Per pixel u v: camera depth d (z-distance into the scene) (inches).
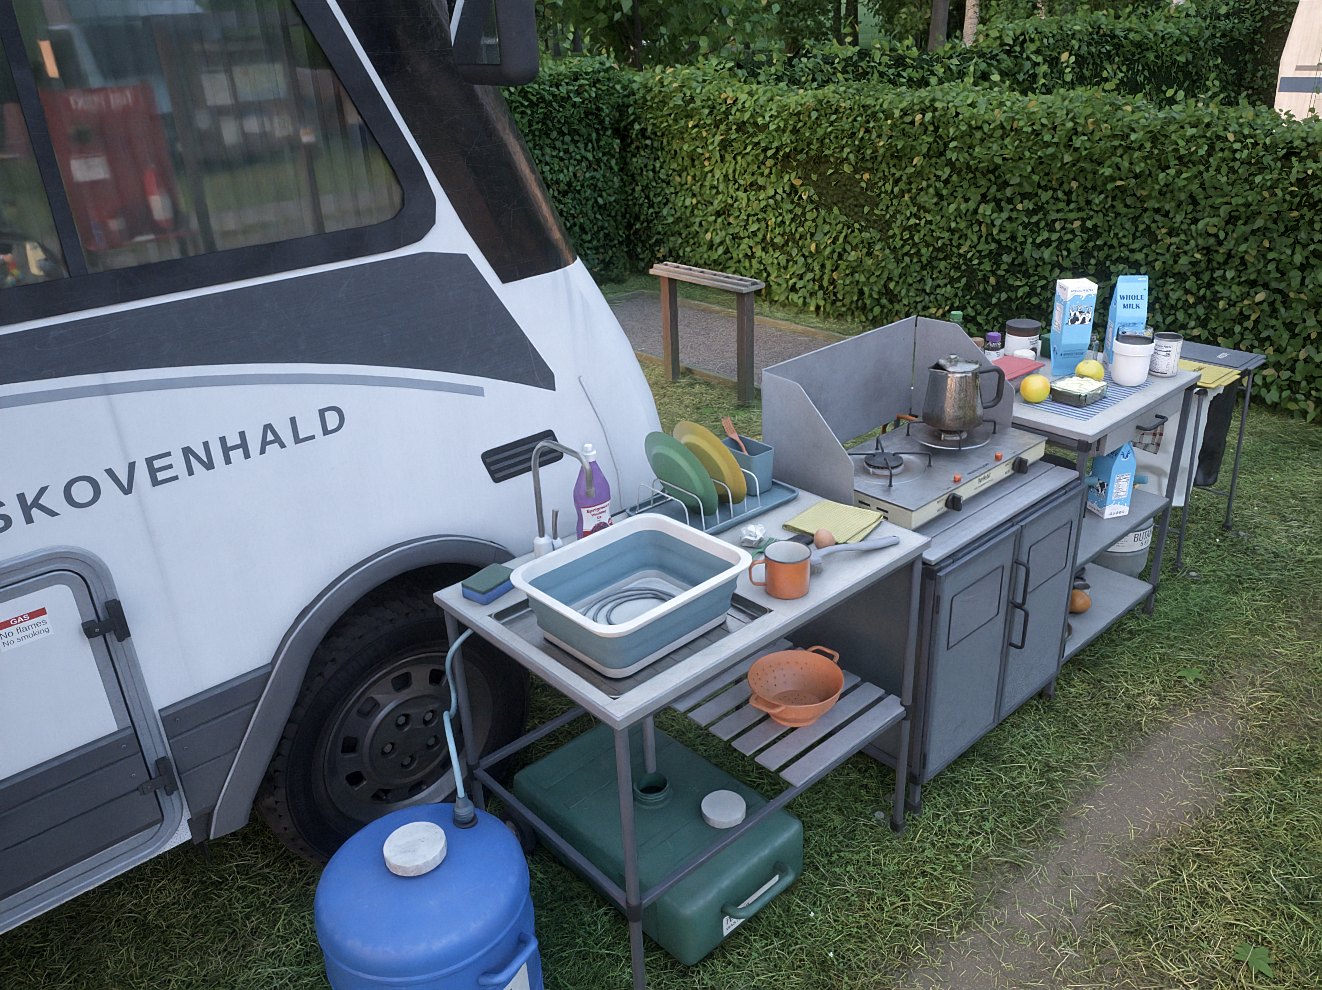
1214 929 83.60
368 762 88.97
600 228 277.82
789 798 80.40
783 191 244.86
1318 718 107.77
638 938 71.95
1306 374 173.01
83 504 64.49
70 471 63.44
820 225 238.08
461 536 84.62
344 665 83.57
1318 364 171.69
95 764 68.90
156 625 69.94
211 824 76.44
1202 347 138.09
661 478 87.16
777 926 86.30
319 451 74.29
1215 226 176.49
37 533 63.21
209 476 69.39
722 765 104.66
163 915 90.15
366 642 84.55
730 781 91.76
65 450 62.90
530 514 89.48
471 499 84.72
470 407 81.99
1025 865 91.16
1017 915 86.24
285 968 83.94
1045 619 103.73
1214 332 181.48
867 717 88.17
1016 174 197.13
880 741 98.91
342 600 77.71
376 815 91.62
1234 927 84.22
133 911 90.71
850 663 98.46
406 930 65.24
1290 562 136.26
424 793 95.36
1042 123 193.78
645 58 457.27
